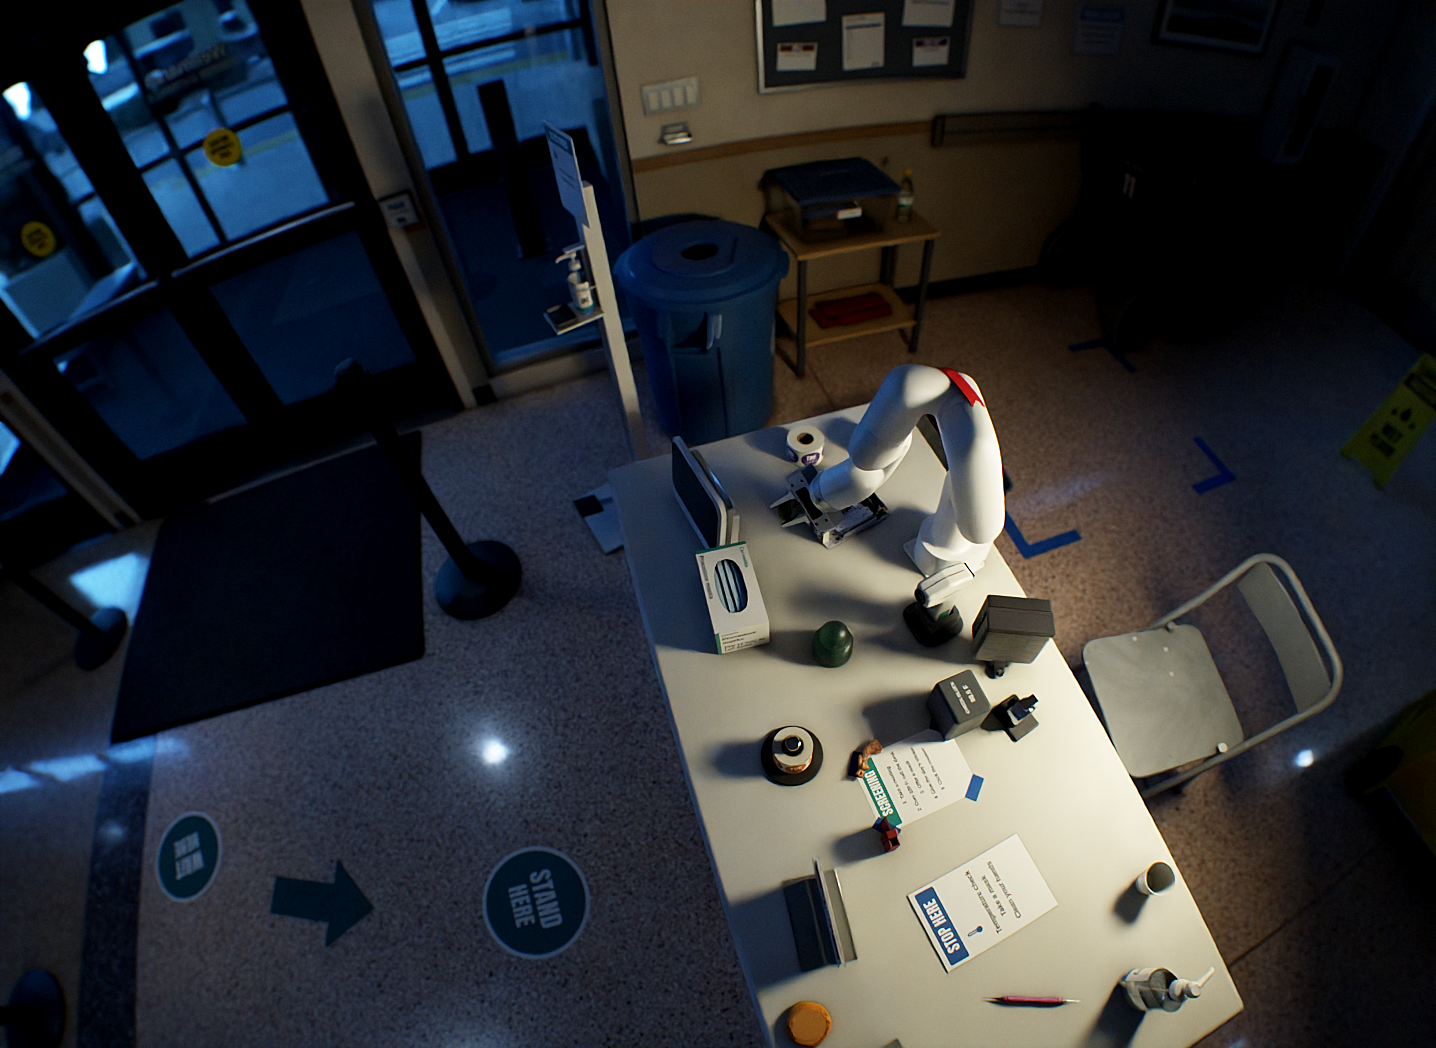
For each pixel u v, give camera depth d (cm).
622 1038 136.2
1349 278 321.9
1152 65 231.4
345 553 235.6
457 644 209.6
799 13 190.3
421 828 171.4
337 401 265.3
